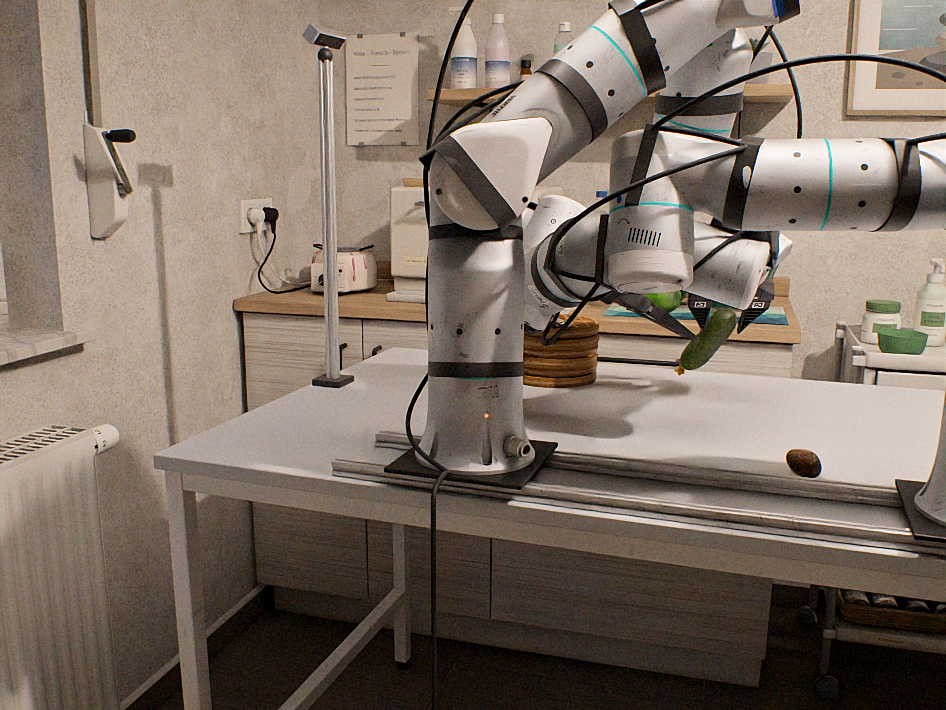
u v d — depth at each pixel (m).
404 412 1.465
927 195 0.927
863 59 0.814
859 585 0.954
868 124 2.137
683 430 1.372
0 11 1.514
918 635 1.970
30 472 1.374
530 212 1.460
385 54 2.447
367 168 2.539
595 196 2.366
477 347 1.074
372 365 1.813
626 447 1.287
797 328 1.801
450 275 1.064
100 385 1.716
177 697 1.992
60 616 1.457
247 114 2.164
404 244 2.146
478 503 1.080
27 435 1.480
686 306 2.068
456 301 1.067
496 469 1.093
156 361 1.883
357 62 2.475
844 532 0.951
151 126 1.811
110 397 1.747
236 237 2.156
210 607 2.148
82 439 1.487
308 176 2.496
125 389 1.790
